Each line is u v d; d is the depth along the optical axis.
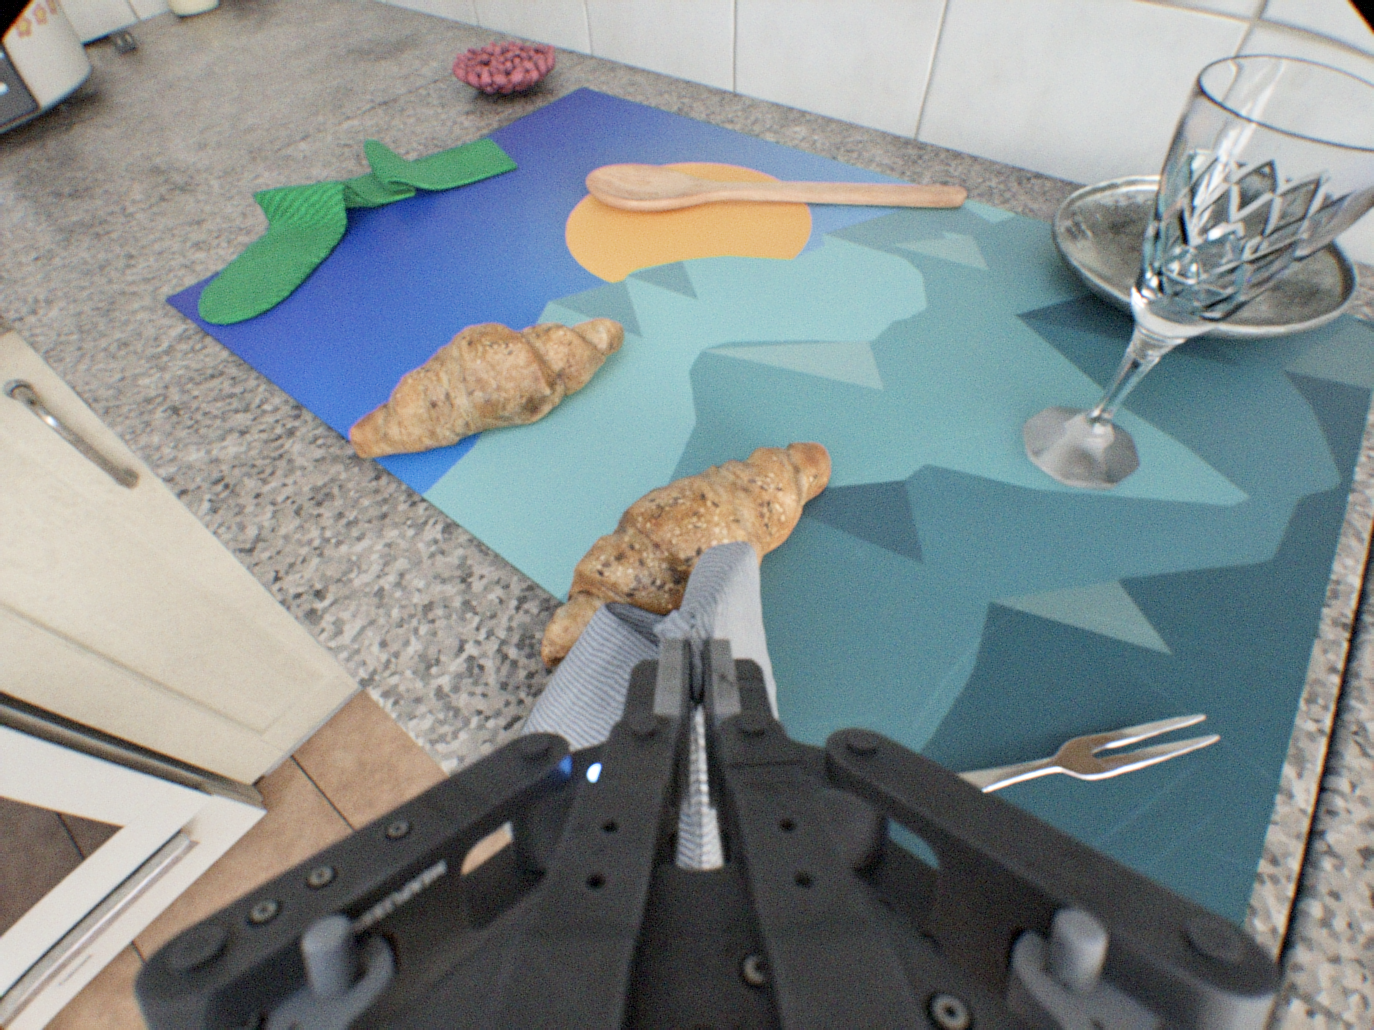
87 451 0.587
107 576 0.699
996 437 0.336
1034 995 0.070
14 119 0.625
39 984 0.809
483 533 0.314
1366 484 0.312
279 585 0.306
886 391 0.360
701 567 0.206
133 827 0.844
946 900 0.087
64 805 0.749
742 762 0.100
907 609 0.279
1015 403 0.350
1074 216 0.422
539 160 0.548
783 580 0.291
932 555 0.295
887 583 0.287
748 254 0.447
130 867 0.873
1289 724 0.243
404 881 0.080
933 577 0.288
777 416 0.352
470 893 0.099
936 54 0.500
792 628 0.276
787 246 0.451
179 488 0.346
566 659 0.242
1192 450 0.325
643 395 0.367
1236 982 0.063
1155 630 0.268
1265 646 0.262
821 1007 0.054
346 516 0.329
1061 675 0.258
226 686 0.899
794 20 0.548
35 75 0.631
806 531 0.306
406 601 0.297
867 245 0.448
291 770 1.141
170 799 0.871
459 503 0.326
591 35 0.689
